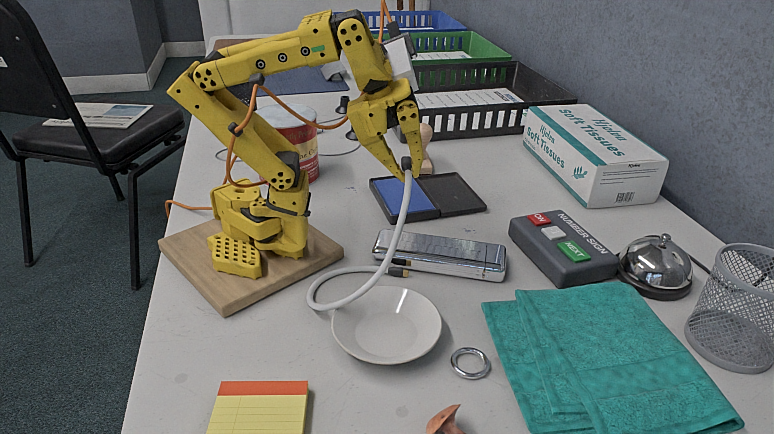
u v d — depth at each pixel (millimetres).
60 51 3083
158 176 2342
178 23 3855
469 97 1113
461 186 789
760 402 465
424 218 707
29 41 1245
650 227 710
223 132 486
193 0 3797
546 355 491
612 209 748
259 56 452
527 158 885
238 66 452
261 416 426
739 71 680
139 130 1641
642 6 841
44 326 1535
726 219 725
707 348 516
